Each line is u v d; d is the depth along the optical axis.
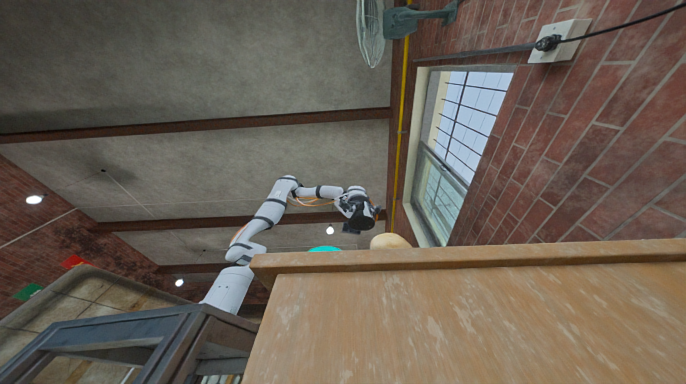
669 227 0.346
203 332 0.331
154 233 4.549
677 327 0.184
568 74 0.483
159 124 2.851
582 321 0.193
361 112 2.512
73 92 2.584
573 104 0.478
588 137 0.454
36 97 2.626
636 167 0.380
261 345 0.194
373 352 0.183
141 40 2.227
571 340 0.181
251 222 0.788
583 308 0.202
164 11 2.068
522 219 0.658
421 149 1.893
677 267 0.233
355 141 3.029
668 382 0.154
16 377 0.354
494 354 0.176
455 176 1.283
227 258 0.679
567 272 0.237
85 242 4.076
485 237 0.863
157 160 3.262
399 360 0.177
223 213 4.099
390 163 3.022
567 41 0.424
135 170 3.394
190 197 3.805
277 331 0.203
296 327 0.205
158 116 2.787
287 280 0.253
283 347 0.191
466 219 1.004
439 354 0.179
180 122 2.831
